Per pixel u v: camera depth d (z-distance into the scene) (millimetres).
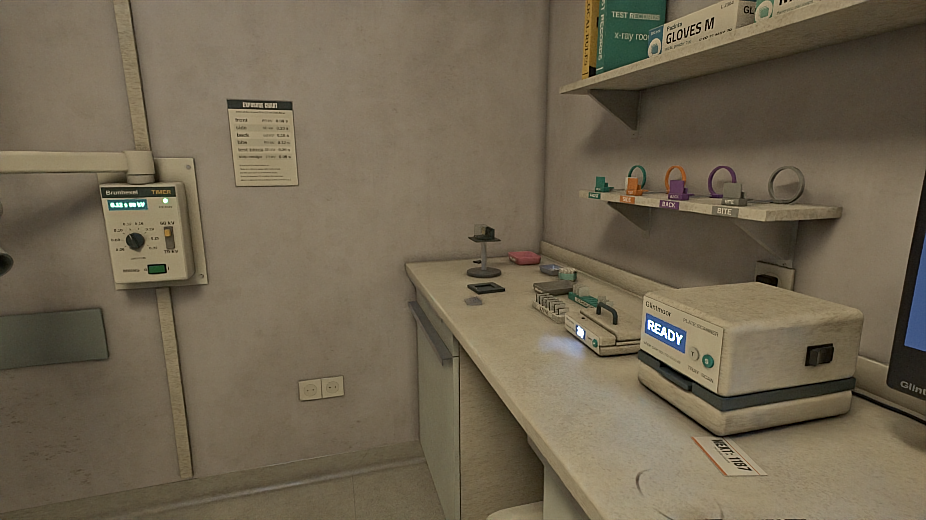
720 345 657
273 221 1726
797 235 932
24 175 1504
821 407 718
